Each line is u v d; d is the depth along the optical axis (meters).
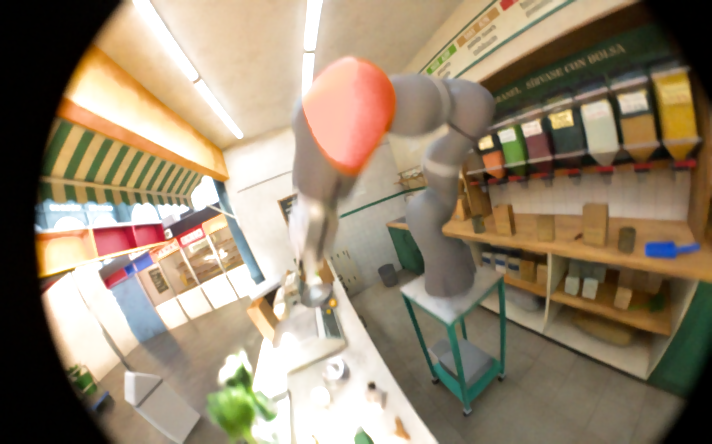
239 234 2.129
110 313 2.263
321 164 0.216
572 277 0.846
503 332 0.812
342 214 2.706
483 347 1.266
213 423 0.947
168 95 0.735
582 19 0.406
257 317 0.769
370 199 2.867
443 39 1.234
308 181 0.225
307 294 1.155
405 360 1.432
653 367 0.325
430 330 1.680
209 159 1.507
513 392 0.830
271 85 1.328
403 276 2.937
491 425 0.703
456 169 0.544
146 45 0.339
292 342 0.614
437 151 0.520
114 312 2.412
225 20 0.530
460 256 0.735
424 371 1.264
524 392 0.794
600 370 0.617
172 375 1.597
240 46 0.764
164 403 0.749
